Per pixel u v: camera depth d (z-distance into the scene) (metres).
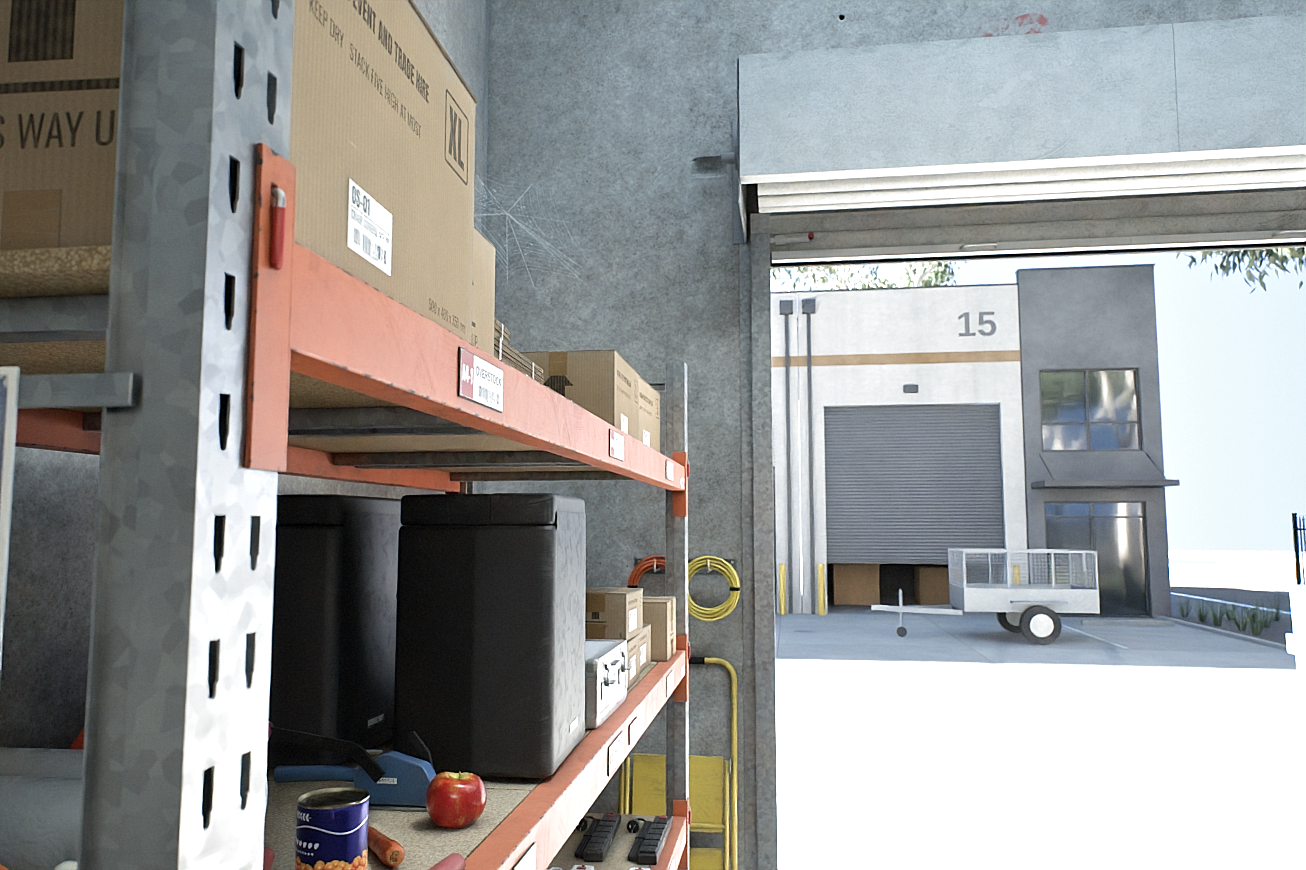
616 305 3.926
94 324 0.769
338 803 1.033
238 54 0.685
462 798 1.280
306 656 1.575
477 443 2.134
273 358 0.648
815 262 3.761
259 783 0.633
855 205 3.540
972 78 3.265
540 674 1.523
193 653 0.565
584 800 1.611
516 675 1.527
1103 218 3.637
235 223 0.614
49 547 1.654
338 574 1.593
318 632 1.575
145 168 0.610
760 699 3.630
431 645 1.578
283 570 1.595
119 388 0.582
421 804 1.369
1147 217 3.606
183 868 0.554
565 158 4.018
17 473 1.588
